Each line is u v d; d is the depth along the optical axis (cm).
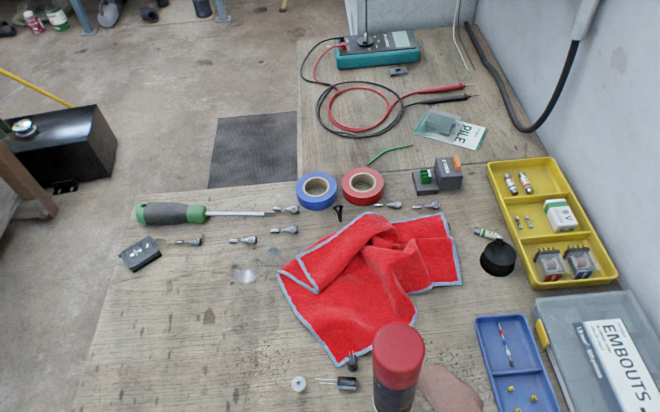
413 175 67.4
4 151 159.7
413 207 64.3
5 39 290.0
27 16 282.5
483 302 54.4
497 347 50.4
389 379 37.0
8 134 186.1
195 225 65.6
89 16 303.1
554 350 47.7
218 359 52.1
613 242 55.7
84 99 239.2
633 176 50.9
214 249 62.5
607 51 53.5
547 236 57.8
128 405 49.3
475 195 65.5
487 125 75.3
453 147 72.4
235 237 63.6
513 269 56.8
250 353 52.3
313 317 52.9
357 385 49.1
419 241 58.1
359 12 95.9
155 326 55.4
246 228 64.5
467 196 65.5
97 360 53.0
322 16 280.0
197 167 198.4
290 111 219.9
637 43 48.3
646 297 50.5
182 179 194.1
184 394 49.7
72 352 145.2
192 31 279.4
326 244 59.8
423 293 55.8
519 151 70.8
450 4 95.6
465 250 59.5
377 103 81.3
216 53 260.3
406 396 40.5
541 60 70.0
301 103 82.9
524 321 51.1
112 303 58.0
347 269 57.9
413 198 66.0
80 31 289.9
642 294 51.1
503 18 83.2
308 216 65.2
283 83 235.8
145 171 199.1
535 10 70.5
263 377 50.3
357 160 72.1
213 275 59.7
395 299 52.8
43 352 145.9
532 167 67.6
